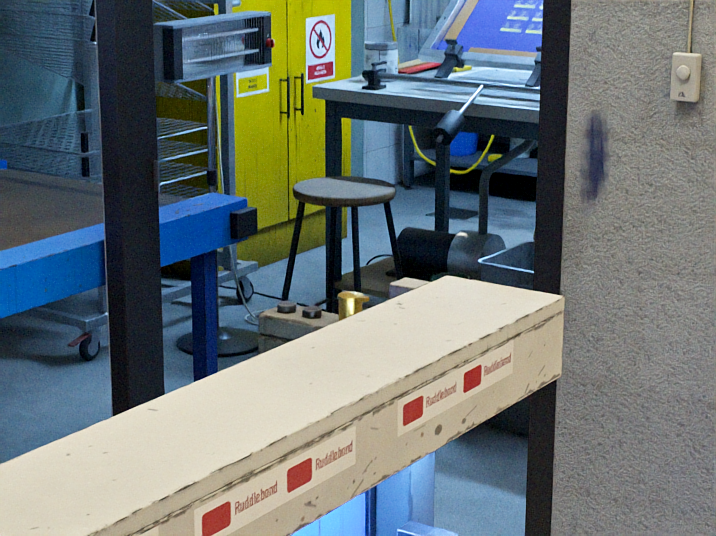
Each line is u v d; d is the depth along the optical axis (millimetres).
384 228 6861
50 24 5665
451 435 1100
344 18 6403
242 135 5954
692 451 2410
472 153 7619
